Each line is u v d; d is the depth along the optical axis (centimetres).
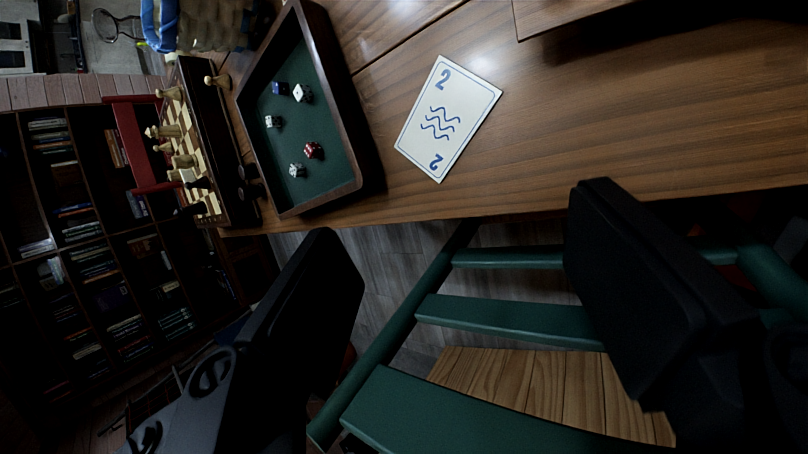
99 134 158.5
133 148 77.6
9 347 96.6
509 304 24.7
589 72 13.4
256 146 34.9
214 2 24.1
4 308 96.2
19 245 116.2
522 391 81.2
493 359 102.6
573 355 85.0
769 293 13.4
